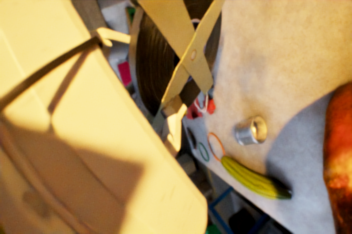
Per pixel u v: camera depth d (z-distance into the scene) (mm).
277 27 112
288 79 121
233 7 157
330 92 80
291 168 145
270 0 107
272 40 124
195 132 515
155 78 95
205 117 380
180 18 83
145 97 96
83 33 51
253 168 232
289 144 141
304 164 124
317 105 96
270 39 126
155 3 63
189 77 139
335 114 58
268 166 190
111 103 56
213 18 114
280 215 183
